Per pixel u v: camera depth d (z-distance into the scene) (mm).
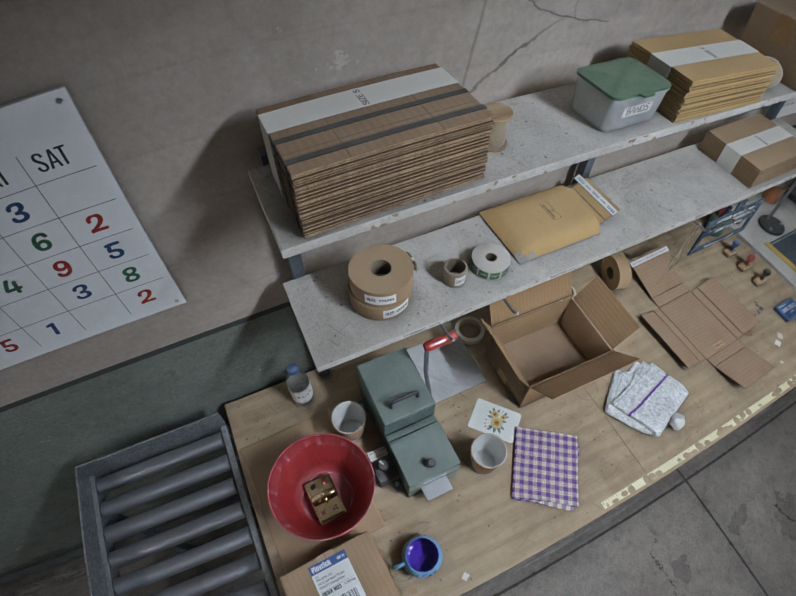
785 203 2051
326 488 1310
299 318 1072
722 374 1534
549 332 1645
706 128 1525
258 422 1466
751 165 1294
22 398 1108
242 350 1360
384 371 1346
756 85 948
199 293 1116
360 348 1023
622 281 1667
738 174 1346
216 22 692
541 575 1959
